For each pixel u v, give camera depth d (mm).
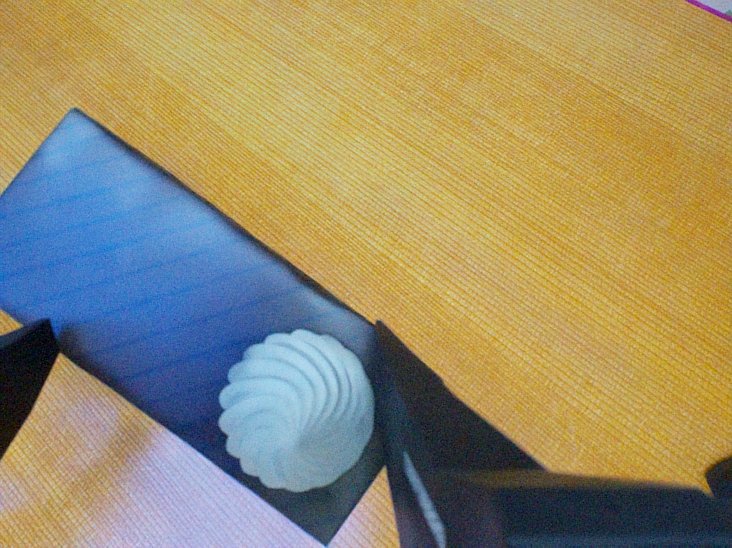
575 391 347
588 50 442
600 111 420
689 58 430
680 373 345
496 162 413
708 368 345
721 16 440
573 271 376
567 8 459
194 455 355
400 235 398
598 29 449
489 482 55
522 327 365
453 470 72
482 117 428
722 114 409
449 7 472
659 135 408
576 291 371
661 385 344
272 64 468
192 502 344
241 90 460
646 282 368
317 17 482
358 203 411
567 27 452
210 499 344
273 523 336
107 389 376
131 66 482
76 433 367
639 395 343
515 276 378
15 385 111
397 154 423
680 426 334
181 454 356
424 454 76
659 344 353
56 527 347
